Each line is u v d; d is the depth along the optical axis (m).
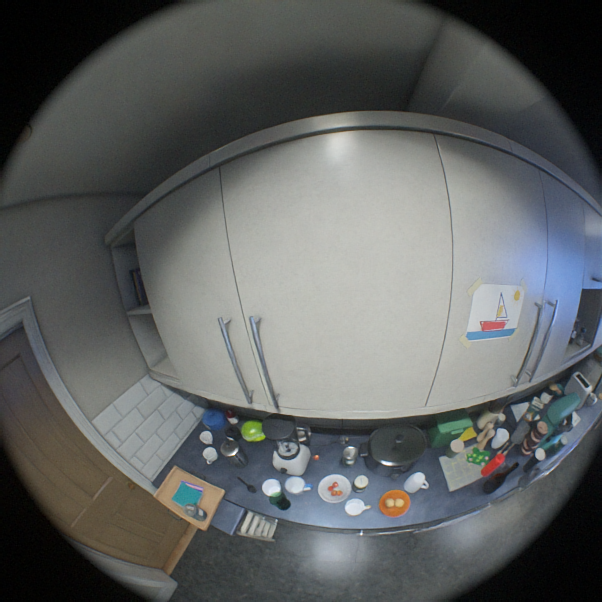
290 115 0.444
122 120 0.168
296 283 0.399
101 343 0.529
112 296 0.607
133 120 0.198
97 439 0.352
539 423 0.259
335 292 0.385
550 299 0.207
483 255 0.268
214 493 0.569
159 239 0.451
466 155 0.200
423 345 0.374
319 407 0.514
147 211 0.429
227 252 0.412
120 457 0.425
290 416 0.715
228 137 0.514
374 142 0.255
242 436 0.972
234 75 0.201
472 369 0.356
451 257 0.296
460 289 0.310
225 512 0.476
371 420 0.896
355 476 0.649
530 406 0.430
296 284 0.400
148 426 0.680
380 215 0.310
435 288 0.327
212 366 0.567
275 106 0.380
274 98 0.336
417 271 0.327
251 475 0.707
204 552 0.432
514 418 0.504
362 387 0.452
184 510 0.382
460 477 0.419
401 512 0.380
